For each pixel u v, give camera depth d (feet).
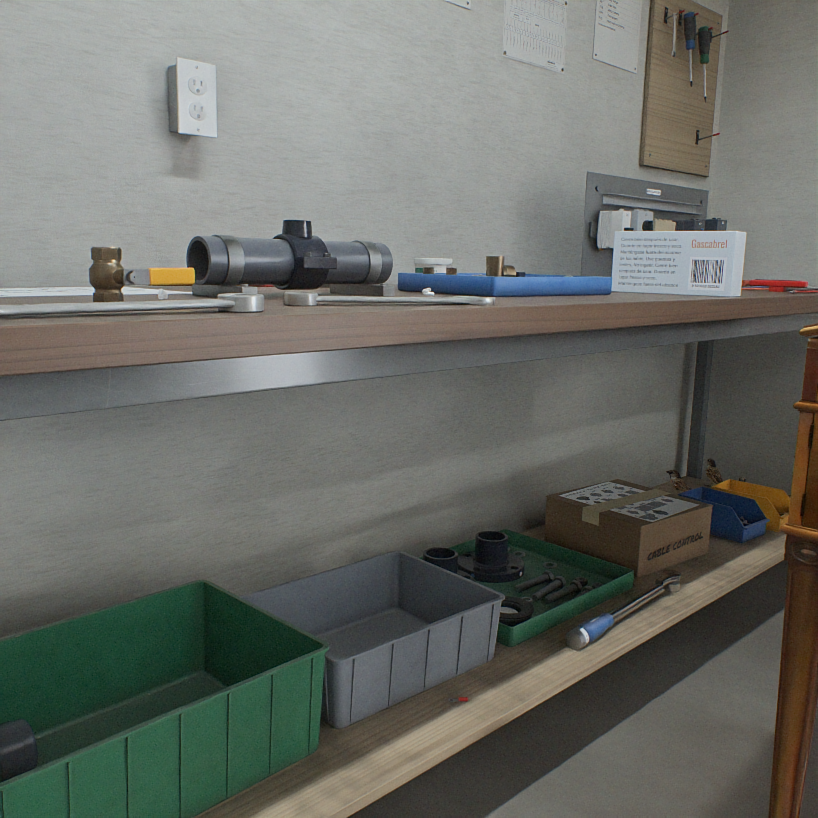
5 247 3.896
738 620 6.899
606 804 4.516
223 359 2.406
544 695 4.333
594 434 7.756
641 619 5.231
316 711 3.691
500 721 4.083
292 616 4.729
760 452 8.618
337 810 3.363
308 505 5.432
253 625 4.064
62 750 3.702
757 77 8.225
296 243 3.487
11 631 4.181
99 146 4.135
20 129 3.867
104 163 4.165
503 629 4.819
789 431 8.377
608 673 5.959
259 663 4.051
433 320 2.863
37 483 4.164
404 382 5.890
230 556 5.055
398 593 5.251
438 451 6.252
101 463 4.386
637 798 4.573
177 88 4.219
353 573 5.010
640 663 6.118
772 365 8.429
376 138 5.382
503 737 5.129
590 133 7.018
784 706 3.576
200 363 2.355
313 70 4.963
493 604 4.513
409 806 4.463
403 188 5.612
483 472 6.671
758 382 8.552
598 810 4.465
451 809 4.446
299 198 5.027
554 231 6.865
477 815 4.403
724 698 5.650
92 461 4.349
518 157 6.405
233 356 2.318
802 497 3.374
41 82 3.901
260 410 5.053
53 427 4.179
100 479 4.395
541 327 3.305
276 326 2.405
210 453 4.849
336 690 3.866
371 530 5.874
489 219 6.274
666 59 7.575
